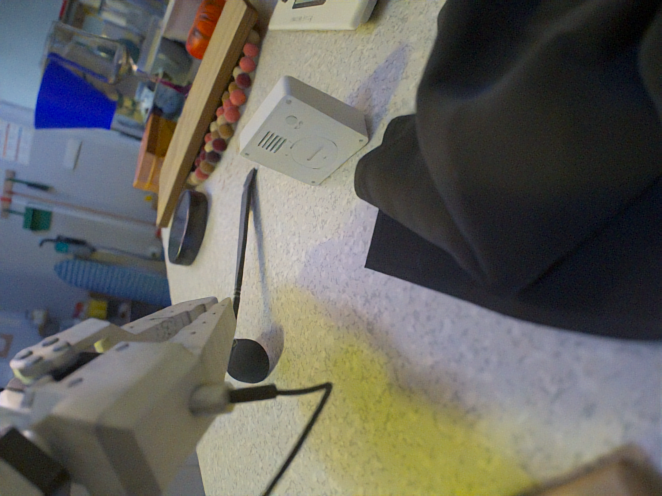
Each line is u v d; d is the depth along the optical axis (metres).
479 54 0.102
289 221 0.221
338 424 0.151
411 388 0.124
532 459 0.087
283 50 0.291
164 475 0.095
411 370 0.125
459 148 0.088
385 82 0.169
